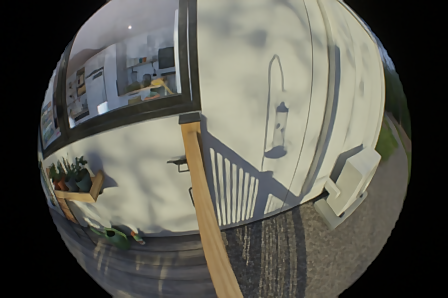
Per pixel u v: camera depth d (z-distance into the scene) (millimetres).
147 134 597
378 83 825
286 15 432
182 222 969
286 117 731
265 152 812
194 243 1015
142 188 733
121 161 620
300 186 1111
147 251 877
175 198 826
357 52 574
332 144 971
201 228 227
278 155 851
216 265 167
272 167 889
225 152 746
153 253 874
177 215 914
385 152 1799
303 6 384
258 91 626
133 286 486
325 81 671
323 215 1108
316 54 571
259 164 846
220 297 113
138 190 733
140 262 756
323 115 794
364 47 534
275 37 501
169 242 999
